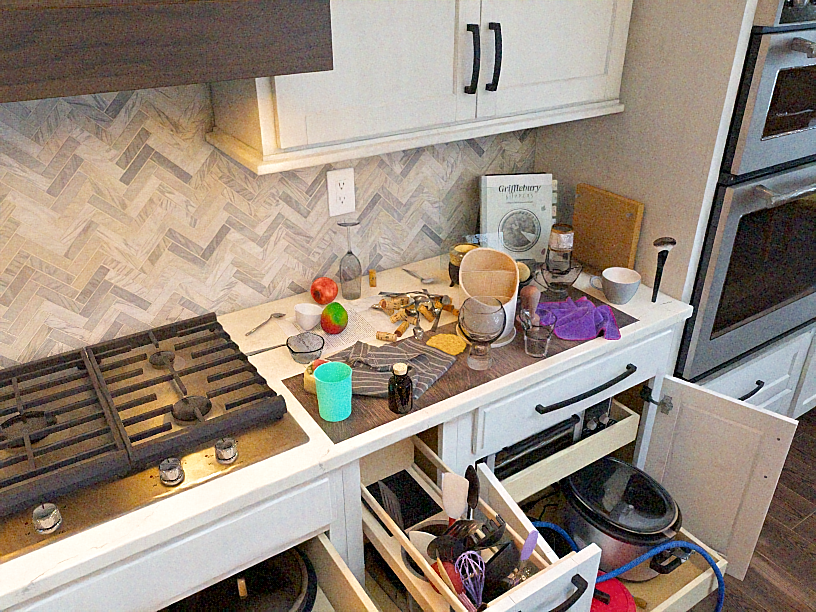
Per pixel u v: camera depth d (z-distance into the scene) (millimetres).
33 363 1414
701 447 1834
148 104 1409
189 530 1141
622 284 1695
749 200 1663
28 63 785
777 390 2339
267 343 1583
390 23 1307
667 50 1613
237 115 1366
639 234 1830
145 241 1523
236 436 1265
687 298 1783
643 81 1693
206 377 1443
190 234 1574
